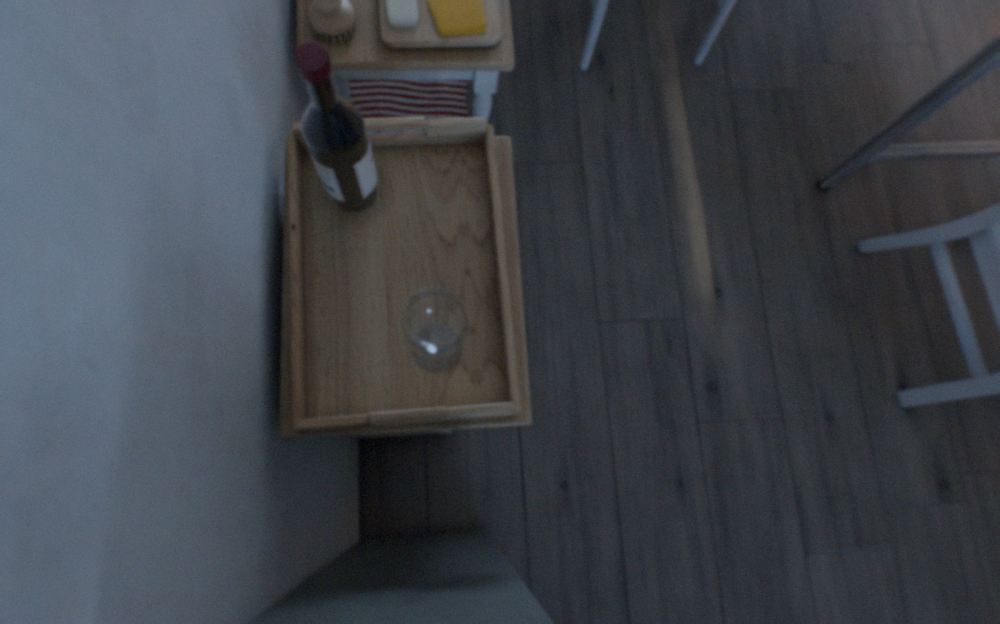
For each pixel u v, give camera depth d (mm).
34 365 361
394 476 1595
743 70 1999
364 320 865
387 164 924
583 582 1580
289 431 828
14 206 350
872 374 1794
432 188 922
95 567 415
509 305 856
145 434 492
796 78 2012
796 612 1614
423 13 1048
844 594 1638
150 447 500
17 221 352
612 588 1583
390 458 1605
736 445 1704
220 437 657
